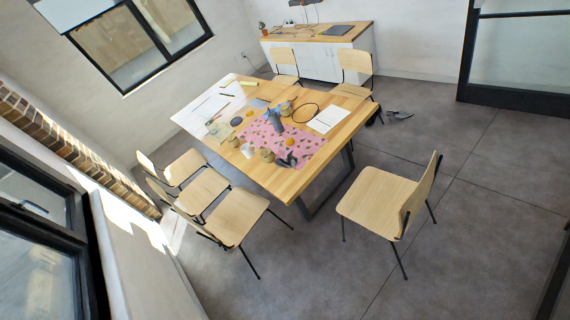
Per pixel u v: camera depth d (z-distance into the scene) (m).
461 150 2.074
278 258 2.017
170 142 4.154
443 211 1.795
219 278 2.090
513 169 1.815
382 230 1.413
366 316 1.538
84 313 1.110
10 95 1.982
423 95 2.692
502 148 1.955
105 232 1.545
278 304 1.776
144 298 1.428
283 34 3.600
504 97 2.118
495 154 1.943
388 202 1.516
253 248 2.167
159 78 3.851
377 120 2.689
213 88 3.107
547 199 1.609
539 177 1.715
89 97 3.372
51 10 2.864
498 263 1.478
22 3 2.718
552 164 1.741
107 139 3.676
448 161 2.050
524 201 1.649
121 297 1.157
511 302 1.344
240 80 2.962
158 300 1.536
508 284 1.398
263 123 2.121
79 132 3.333
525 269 1.415
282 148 1.797
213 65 4.335
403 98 2.777
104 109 3.527
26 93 2.783
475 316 1.358
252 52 4.742
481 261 1.514
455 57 2.458
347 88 2.518
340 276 1.751
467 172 1.927
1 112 1.800
